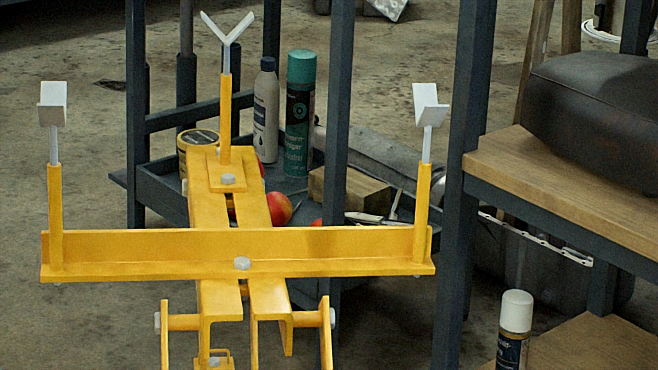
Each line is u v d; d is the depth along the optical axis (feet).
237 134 9.608
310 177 8.578
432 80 12.743
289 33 13.886
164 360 4.825
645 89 5.928
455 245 6.374
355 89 12.352
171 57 12.888
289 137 8.873
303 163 8.917
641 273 5.535
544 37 8.607
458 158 6.241
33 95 11.650
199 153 6.237
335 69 6.900
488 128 11.608
